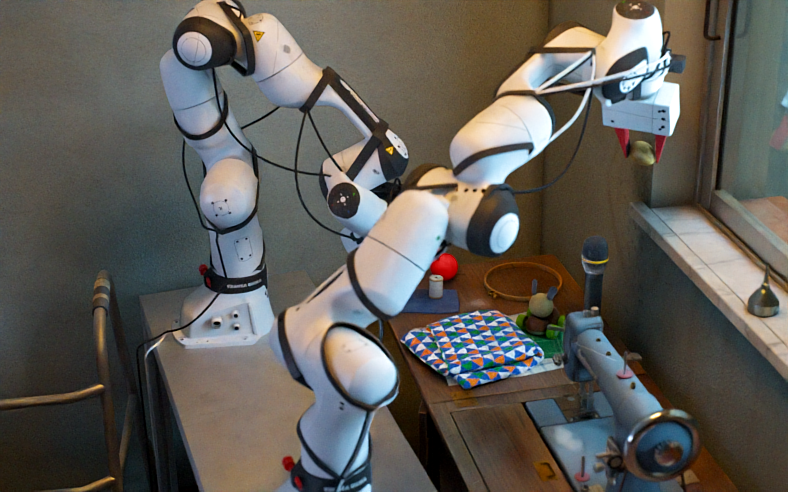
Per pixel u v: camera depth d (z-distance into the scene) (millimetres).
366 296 2085
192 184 3166
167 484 3226
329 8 3062
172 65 2629
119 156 3097
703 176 2674
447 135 3260
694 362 2578
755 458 2366
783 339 2221
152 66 3026
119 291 3239
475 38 3171
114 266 3209
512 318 2880
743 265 2468
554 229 3320
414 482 2382
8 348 3236
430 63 3172
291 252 3298
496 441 2462
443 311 2911
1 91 2974
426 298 2968
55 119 3028
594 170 2998
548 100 3256
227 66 3065
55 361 3278
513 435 2479
